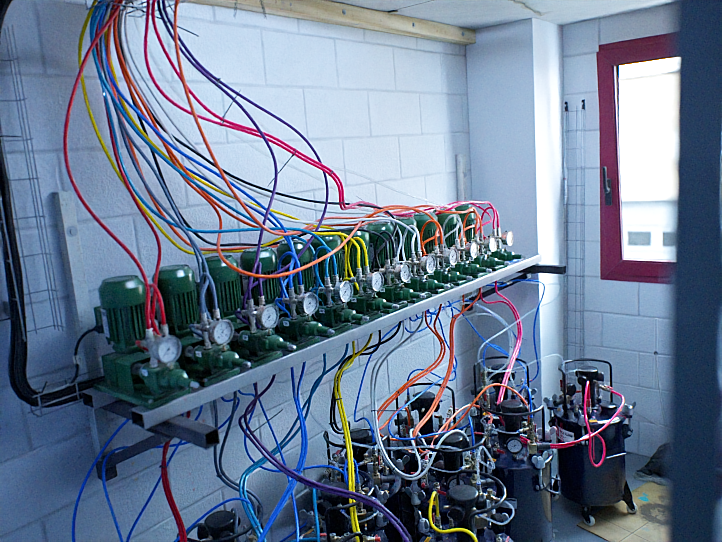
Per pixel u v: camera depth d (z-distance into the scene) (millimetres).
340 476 2425
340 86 2601
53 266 1740
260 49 2262
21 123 1634
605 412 2898
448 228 2857
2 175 1569
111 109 1843
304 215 2481
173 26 1552
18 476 1699
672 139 415
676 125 412
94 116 1805
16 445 1691
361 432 2468
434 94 3140
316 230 2144
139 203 1762
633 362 3452
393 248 2286
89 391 1691
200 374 1684
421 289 2386
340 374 2226
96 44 1689
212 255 2151
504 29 3176
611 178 3256
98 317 1718
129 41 1778
